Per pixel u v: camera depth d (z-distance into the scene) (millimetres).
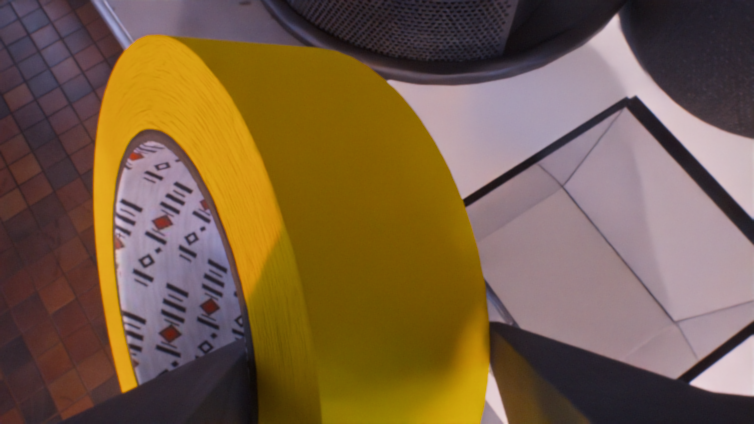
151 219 147
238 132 81
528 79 264
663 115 255
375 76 110
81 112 1122
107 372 941
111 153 136
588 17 263
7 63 1170
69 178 1071
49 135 1106
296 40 278
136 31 282
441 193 96
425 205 92
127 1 289
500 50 254
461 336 92
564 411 63
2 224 1042
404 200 90
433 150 100
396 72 259
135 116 118
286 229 74
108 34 1188
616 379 67
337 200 81
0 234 1035
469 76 257
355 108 96
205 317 161
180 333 155
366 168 88
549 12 269
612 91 260
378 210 85
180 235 155
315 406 74
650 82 261
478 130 255
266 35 279
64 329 969
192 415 63
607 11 264
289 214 75
